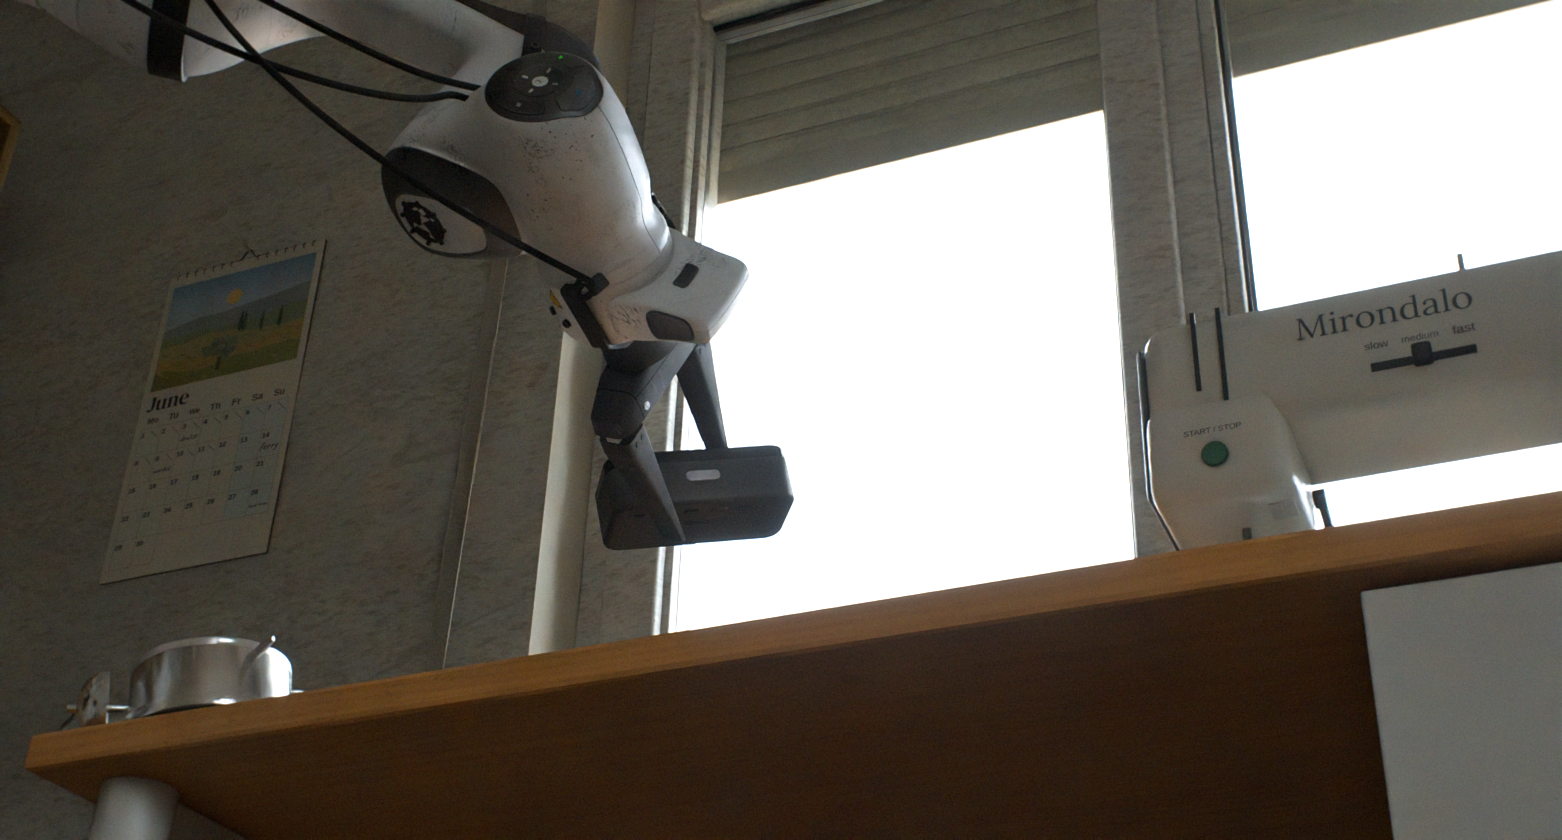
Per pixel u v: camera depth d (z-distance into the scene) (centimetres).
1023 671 102.8
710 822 124.0
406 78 255.1
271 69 112.7
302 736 113.8
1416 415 123.2
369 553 216.2
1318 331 125.9
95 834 118.8
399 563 213.6
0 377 258.5
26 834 216.1
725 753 114.0
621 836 126.8
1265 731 108.7
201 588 224.0
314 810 124.4
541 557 206.6
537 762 116.1
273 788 121.3
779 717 109.1
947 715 108.2
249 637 217.2
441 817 124.8
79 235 267.0
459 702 109.0
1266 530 126.9
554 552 209.4
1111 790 117.1
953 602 99.2
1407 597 91.3
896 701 106.7
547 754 115.0
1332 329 125.6
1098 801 118.7
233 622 219.3
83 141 277.7
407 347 230.0
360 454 224.3
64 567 235.1
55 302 261.7
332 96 259.6
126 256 260.4
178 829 123.2
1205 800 118.0
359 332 234.6
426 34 130.8
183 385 242.1
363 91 116.2
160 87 276.6
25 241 271.4
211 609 221.7
